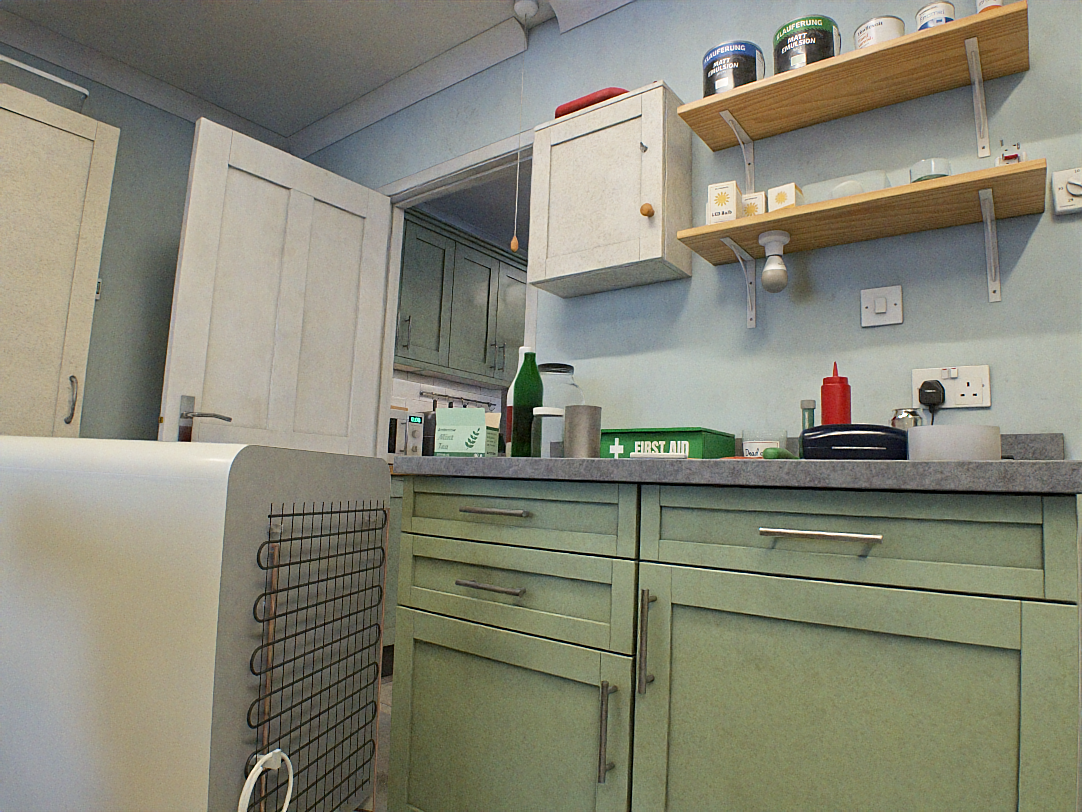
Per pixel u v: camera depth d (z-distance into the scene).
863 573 0.873
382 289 2.528
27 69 1.945
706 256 1.613
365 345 2.456
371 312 2.483
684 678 1.019
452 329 3.480
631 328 1.814
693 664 1.013
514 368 3.894
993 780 0.755
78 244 1.927
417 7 2.108
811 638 0.911
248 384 2.108
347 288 2.420
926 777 0.800
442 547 1.367
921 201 1.241
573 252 1.756
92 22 2.172
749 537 0.984
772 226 1.407
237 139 2.088
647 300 1.793
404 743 1.370
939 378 1.328
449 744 1.303
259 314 2.146
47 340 1.861
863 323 1.433
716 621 0.999
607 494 1.137
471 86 2.347
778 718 0.924
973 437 0.822
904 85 1.374
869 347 1.428
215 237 2.024
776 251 1.435
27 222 1.823
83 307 1.935
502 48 2.249
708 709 0.989
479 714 1.264
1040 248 1.244
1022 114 1.284
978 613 0.784
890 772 0.826
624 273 1.711
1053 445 1.186
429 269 3.373
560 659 1.155
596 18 2.021
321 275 2.335
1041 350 1.227
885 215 1.316
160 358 2.583
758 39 1.672
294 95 2.638
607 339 1.859
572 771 1.122
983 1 1.266
